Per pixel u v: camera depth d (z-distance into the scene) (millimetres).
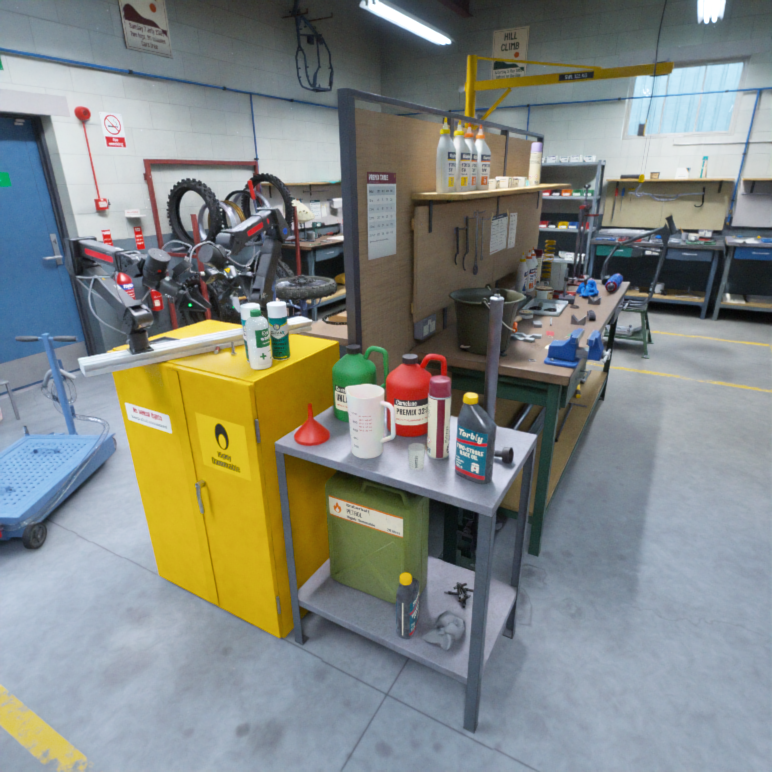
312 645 1910
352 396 1436
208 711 1678
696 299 6083
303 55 6126
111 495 2828
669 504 2699
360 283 1859
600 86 6310
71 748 1573
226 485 1748
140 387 1803
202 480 1802
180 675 1800
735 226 6124
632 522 2563
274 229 1877
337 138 6975
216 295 4869
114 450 3129
